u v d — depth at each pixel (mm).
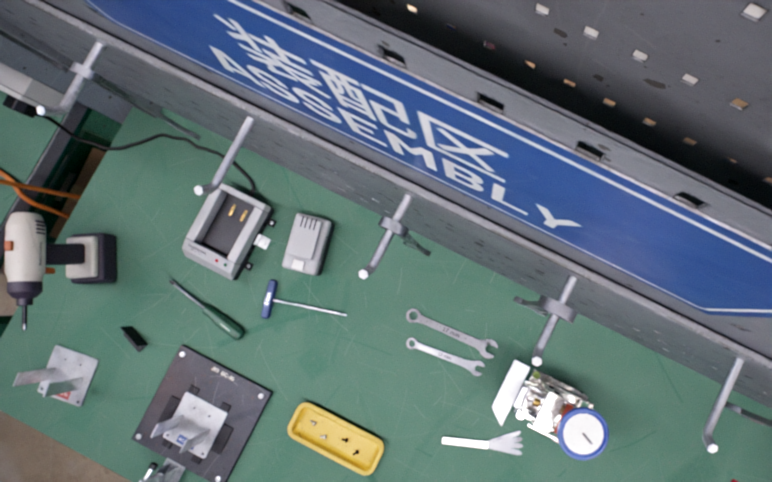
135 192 1016
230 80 321
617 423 975
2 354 985
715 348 380
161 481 916
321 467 967
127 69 552
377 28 147
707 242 183
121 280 999
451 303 996
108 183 1017
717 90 317
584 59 356
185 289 998
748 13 251
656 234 203
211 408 960
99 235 965
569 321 371
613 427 975
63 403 977
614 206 195
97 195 1015
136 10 260
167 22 253
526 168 203
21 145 1024
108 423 973
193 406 960
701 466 968
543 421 843
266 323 992
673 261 230
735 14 252
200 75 366
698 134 378
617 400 979
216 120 618
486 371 984
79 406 976
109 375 982
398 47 153
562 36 342
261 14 177
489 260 661
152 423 962
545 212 258
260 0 169
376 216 1012
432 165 279
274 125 367
